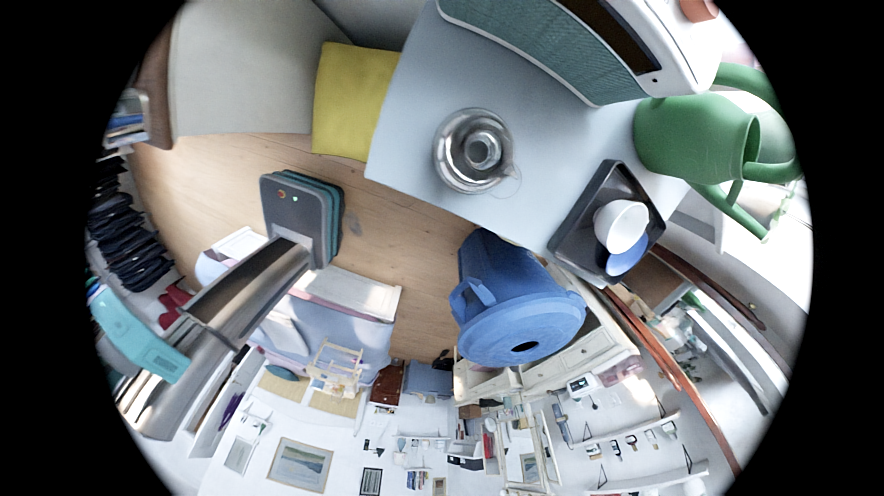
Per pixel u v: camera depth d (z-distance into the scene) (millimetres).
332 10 211
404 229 1100
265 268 599
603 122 157
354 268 1295
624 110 142
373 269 1302
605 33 50
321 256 894
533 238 269
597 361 596
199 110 112
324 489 857
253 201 900
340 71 281
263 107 244
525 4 60
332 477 1007
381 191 946
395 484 1202
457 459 1276
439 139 151
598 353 618
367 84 311
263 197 655
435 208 1019
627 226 210
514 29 89
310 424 1355
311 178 775
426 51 125
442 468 1530
